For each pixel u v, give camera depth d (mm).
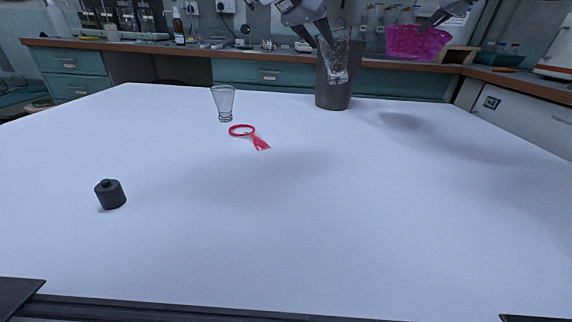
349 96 1019
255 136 700
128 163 569
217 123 826
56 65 1410
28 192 459
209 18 1735
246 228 409
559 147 819
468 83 1271
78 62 1393
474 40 1716
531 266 373
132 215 421
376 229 424
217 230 402
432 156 694
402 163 646
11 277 287
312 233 408
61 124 745
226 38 1720
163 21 1658
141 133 720
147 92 1119
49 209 422
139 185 497
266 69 1354
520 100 970
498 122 1065
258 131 784
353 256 371
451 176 600
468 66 1312
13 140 637
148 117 839
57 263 333
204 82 1948
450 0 561
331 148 703
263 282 325
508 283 345
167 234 388
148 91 1135
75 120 779
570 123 792
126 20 1668
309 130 817
